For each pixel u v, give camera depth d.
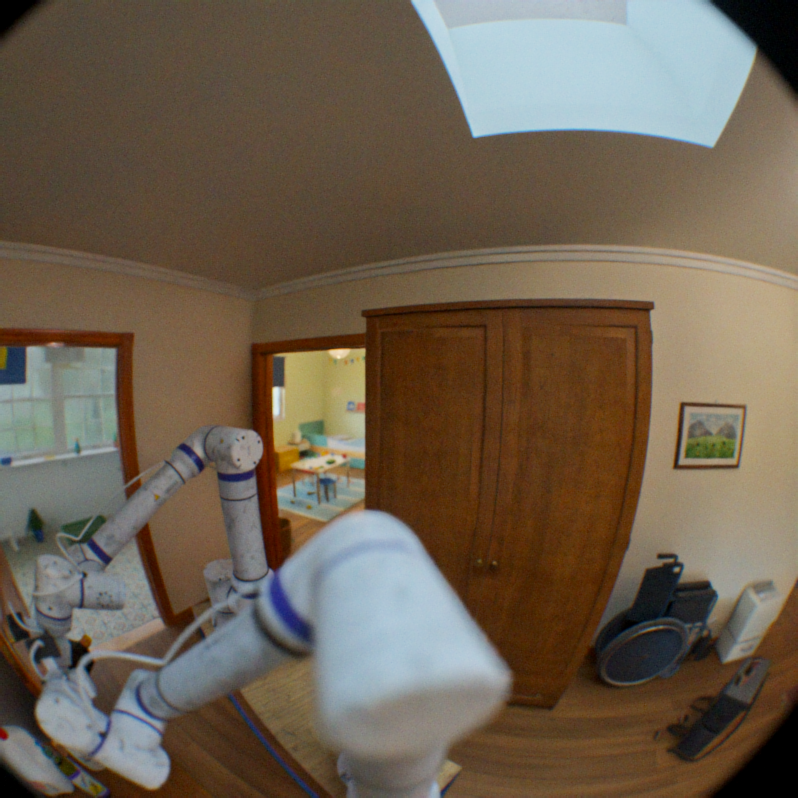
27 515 2.009
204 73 0.382
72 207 0.714
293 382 6.606
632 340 0.864
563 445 1.003
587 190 0.818
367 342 1.348
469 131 0.658
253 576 0.867
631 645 0.954
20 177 0.390
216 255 1.552
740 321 0.876
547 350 1.014
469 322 1.141
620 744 0.532
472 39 0.599
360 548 0.252
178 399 1.853
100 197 0.736
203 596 1.922
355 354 7.110
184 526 1.858
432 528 1.255
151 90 0.373
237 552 0.850
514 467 1.091
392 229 1.364
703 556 0.996
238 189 0.943
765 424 0.805
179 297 1.794
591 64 0.436
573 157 0.665
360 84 0.503
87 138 0.426
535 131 0.599
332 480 4.521
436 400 1.222
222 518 2.173
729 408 0.950
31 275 0.880
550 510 1.028
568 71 0.487
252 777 0.622
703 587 0.860
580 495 0.974
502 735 0.886
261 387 2.440
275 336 2.311
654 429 1.203
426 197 1.062
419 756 0.143
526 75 0.558
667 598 0.921
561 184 0.829
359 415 7.151
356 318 1.974
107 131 0.442
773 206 0.307
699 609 0.798
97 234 0.991
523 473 1.078
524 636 1.062
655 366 1.187
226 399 2.227
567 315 0.968
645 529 1.214
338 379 7.361
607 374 0.915
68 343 1.154
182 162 0.710
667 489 1.159
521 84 0.574
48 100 0.205
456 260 1.631
